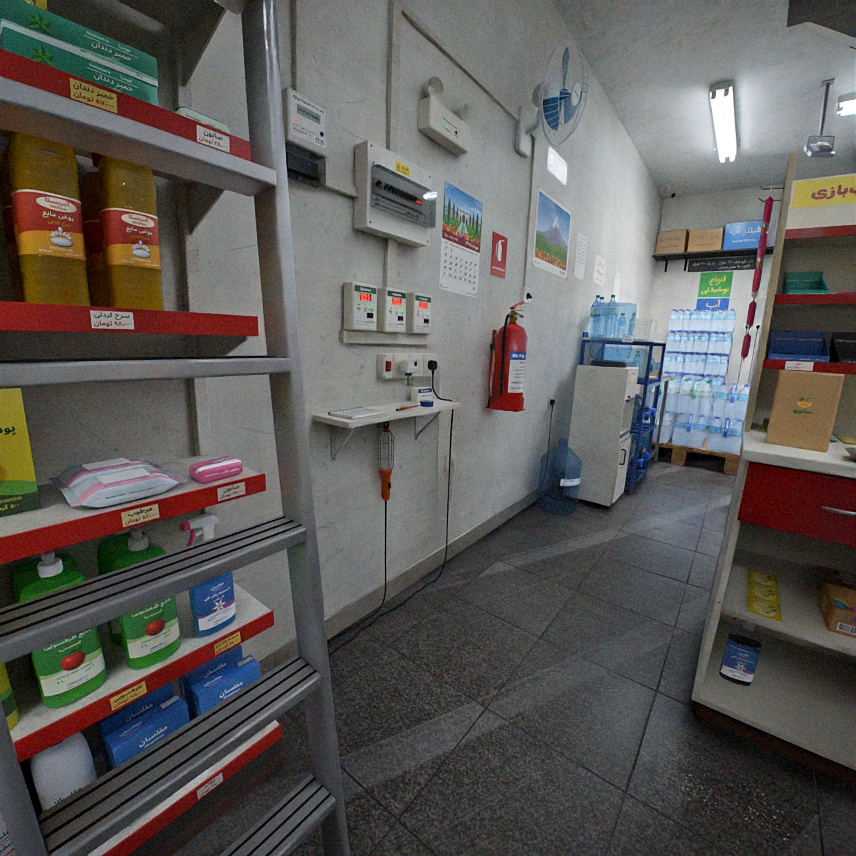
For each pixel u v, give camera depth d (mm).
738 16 2044
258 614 913
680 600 1770
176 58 804
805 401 979
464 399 1969
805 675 1217
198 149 468
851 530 879
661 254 4663
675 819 908
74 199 567
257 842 623
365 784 981
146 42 782
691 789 976
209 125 683
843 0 1885
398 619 1604
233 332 754
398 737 1110
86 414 814
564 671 1362
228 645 843
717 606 1085
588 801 951
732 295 4535
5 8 466
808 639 974
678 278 4840
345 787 972
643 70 2554
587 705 1228
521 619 1626
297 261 1159
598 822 905
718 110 2855
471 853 842
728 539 1064
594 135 2777
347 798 946
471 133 1693
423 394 1609
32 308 529
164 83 820
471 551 2160
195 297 916
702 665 1127
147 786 470
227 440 1080
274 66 538
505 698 1249
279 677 650
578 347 3144
